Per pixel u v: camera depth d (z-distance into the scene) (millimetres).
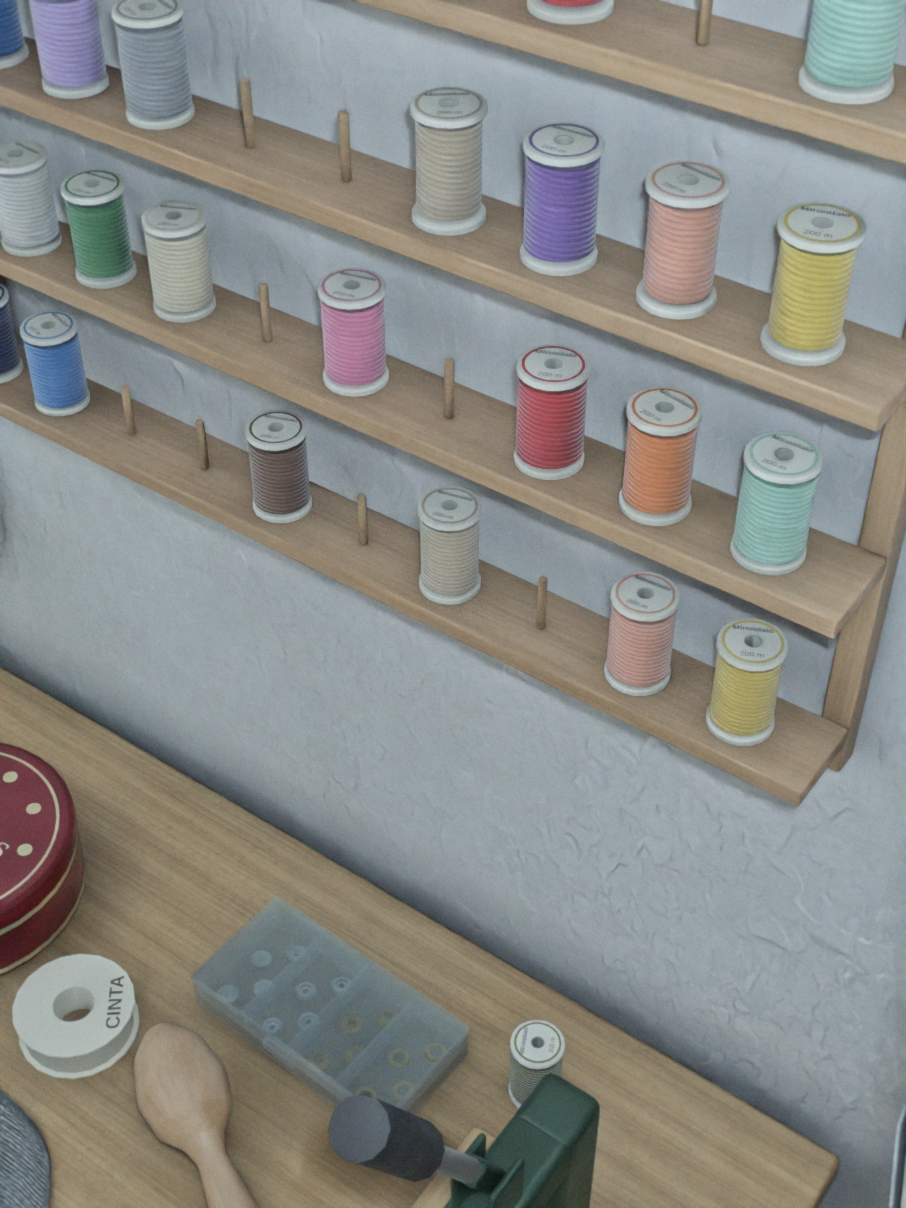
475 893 1020
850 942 834
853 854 796
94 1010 960
